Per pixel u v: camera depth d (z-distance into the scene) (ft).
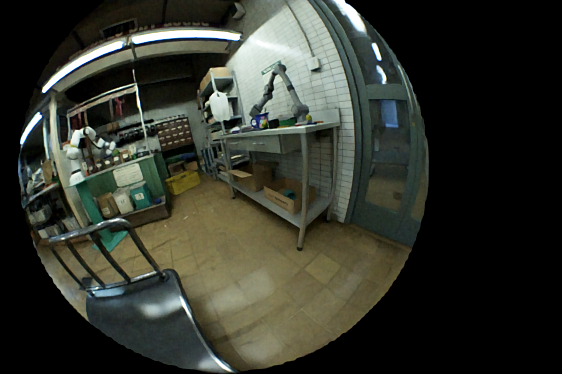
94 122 8.072
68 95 6.029
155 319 0.893
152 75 9.411
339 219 2.838
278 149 2.531
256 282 2.099
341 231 2.511
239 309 1.586
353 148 2.189
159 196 5.958
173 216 5.335
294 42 2.393
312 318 0.962
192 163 11.302
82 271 1.999
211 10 3.307
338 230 2.591
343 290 1.152
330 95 2.300
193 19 3.717
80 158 4.572
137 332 0.578
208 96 8.065
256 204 5.047
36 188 2.034
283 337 0.814
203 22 4.046
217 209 5.306
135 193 4.728
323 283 1.537
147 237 4.087
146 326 0.738
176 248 3.474
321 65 2.134
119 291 1.226
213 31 3.256
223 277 2.375
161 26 3.432
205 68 8.145
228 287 2.109
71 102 3.902
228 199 5.943
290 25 2.138
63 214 4.026
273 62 3.371
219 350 0.763
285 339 0.757
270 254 2.719
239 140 3.881
